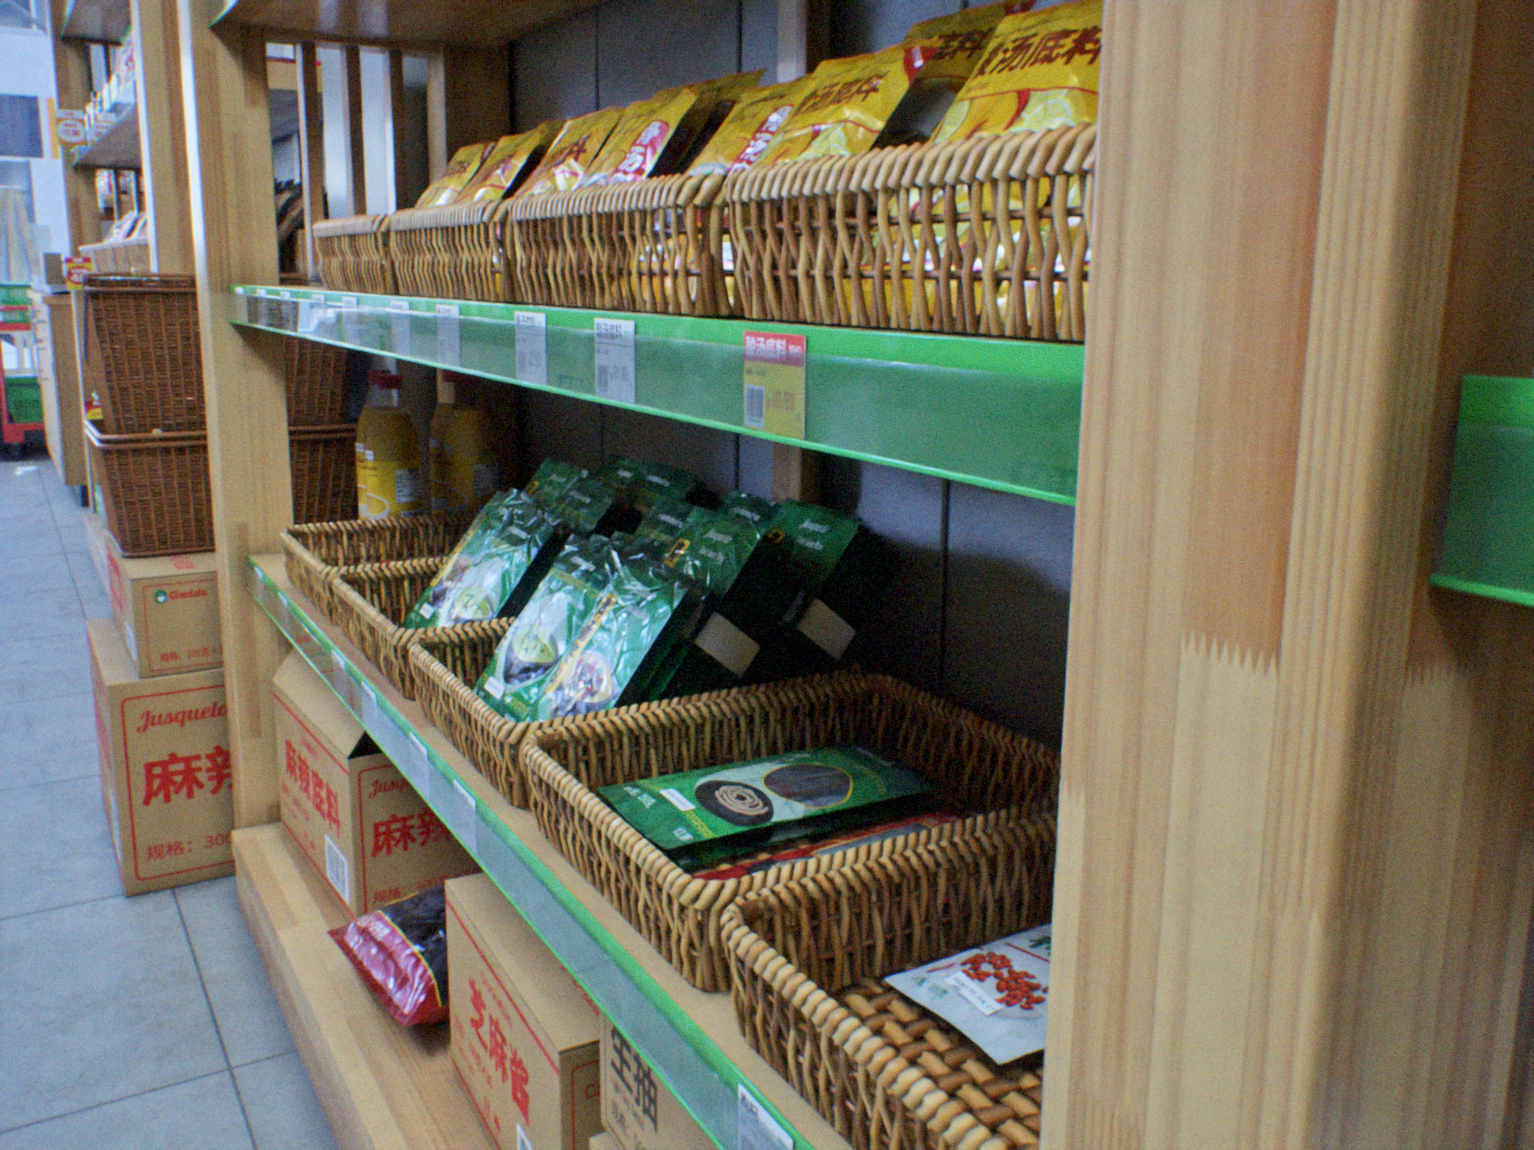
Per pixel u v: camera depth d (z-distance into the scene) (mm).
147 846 2141
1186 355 371
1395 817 355
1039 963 798
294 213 2669
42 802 2515
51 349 5454
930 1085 590
